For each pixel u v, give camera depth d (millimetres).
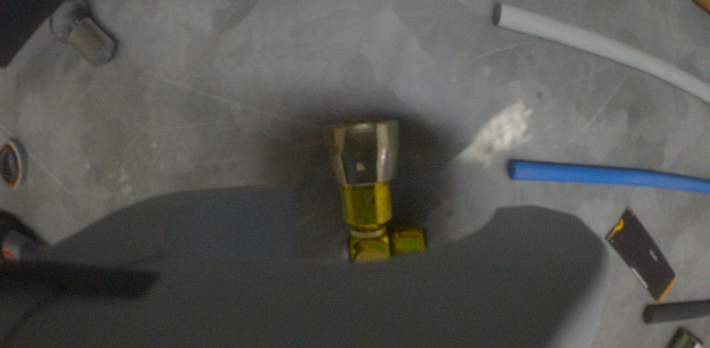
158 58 155
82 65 154
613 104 160
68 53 153
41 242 172
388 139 139
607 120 162
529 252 52
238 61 156
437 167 165
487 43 156
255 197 99
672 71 146
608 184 167
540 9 152
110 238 55
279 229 112
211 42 155
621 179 159
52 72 154
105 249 51
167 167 164
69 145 162
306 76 158
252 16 153
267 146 163
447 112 161
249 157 164
